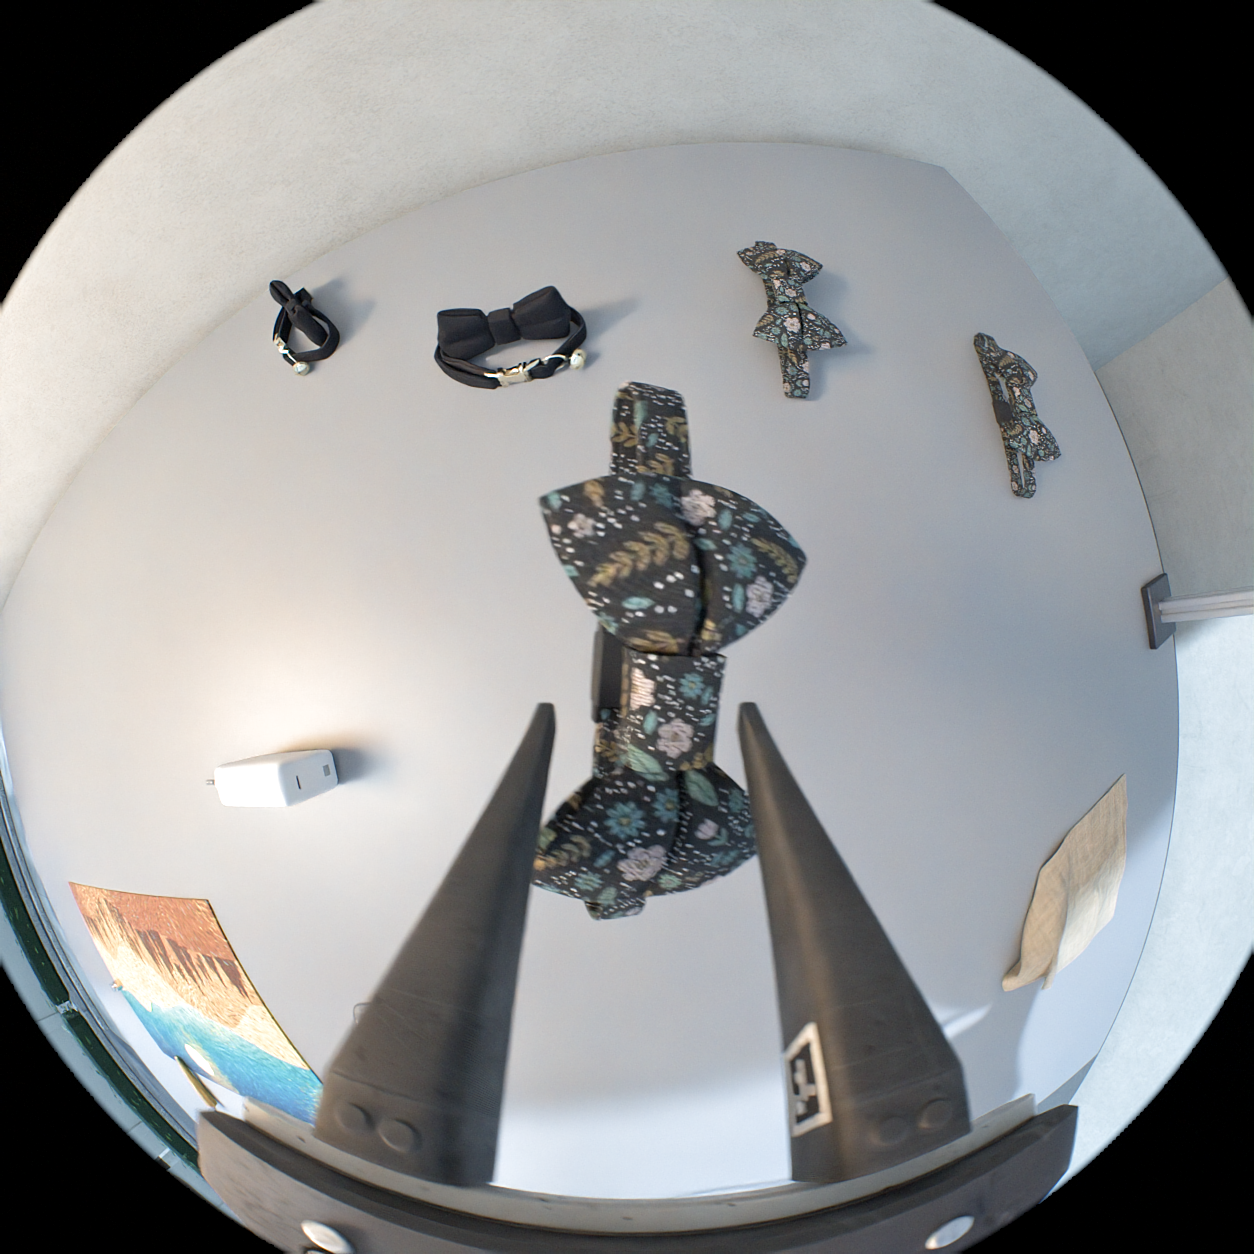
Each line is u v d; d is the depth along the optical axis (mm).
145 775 301
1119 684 272
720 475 290
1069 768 272
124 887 301
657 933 282
